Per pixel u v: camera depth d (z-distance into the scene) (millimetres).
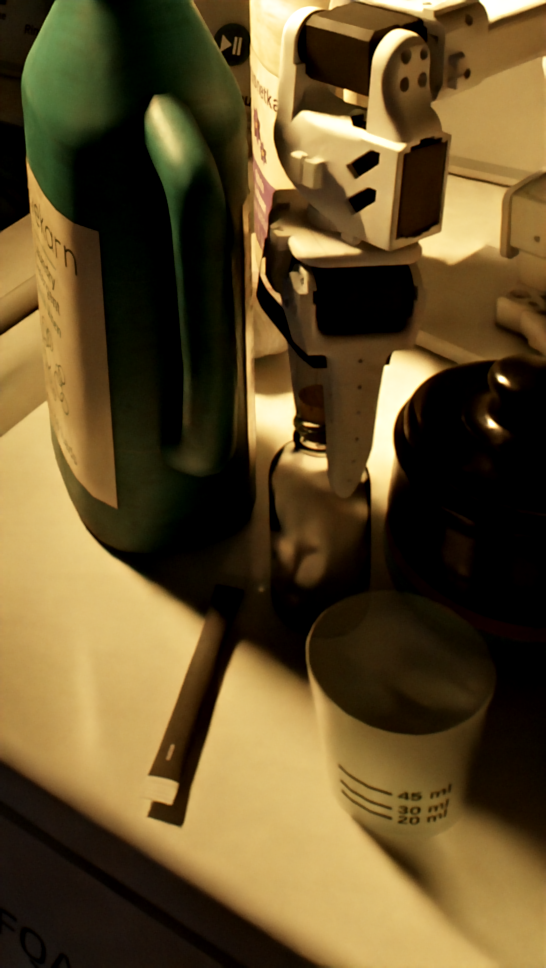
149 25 491
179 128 466
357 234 441
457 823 413
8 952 489
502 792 423
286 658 482
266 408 633
